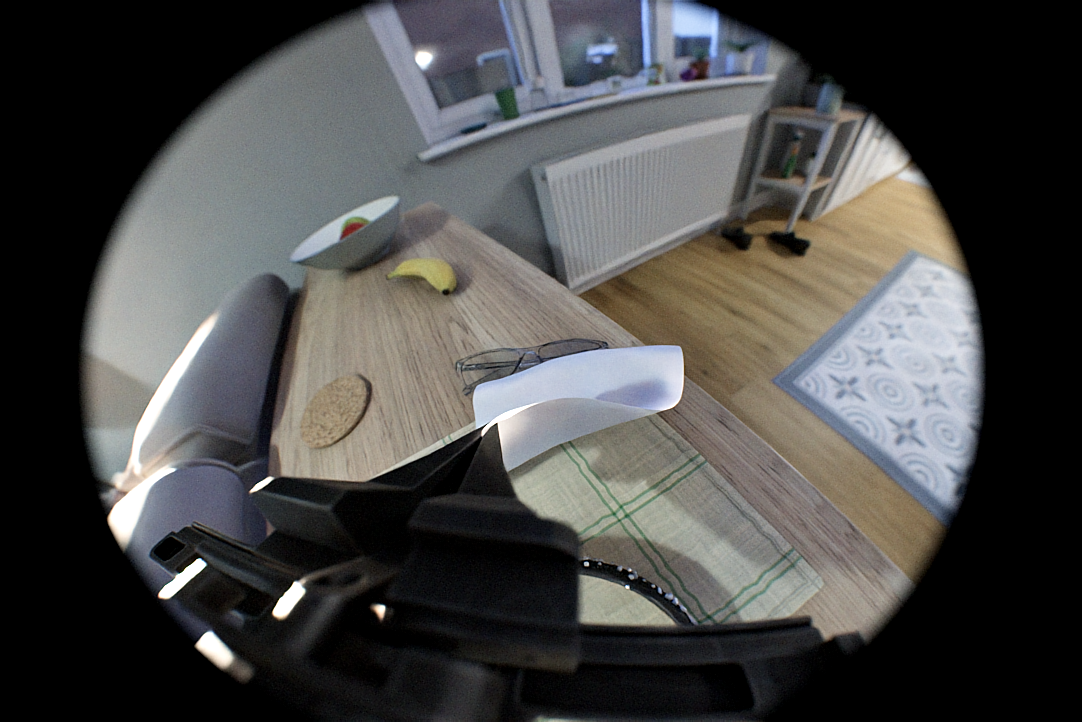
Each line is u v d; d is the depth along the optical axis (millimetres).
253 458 289
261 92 398
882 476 624
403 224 619
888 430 687
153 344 624
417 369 279
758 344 1025
